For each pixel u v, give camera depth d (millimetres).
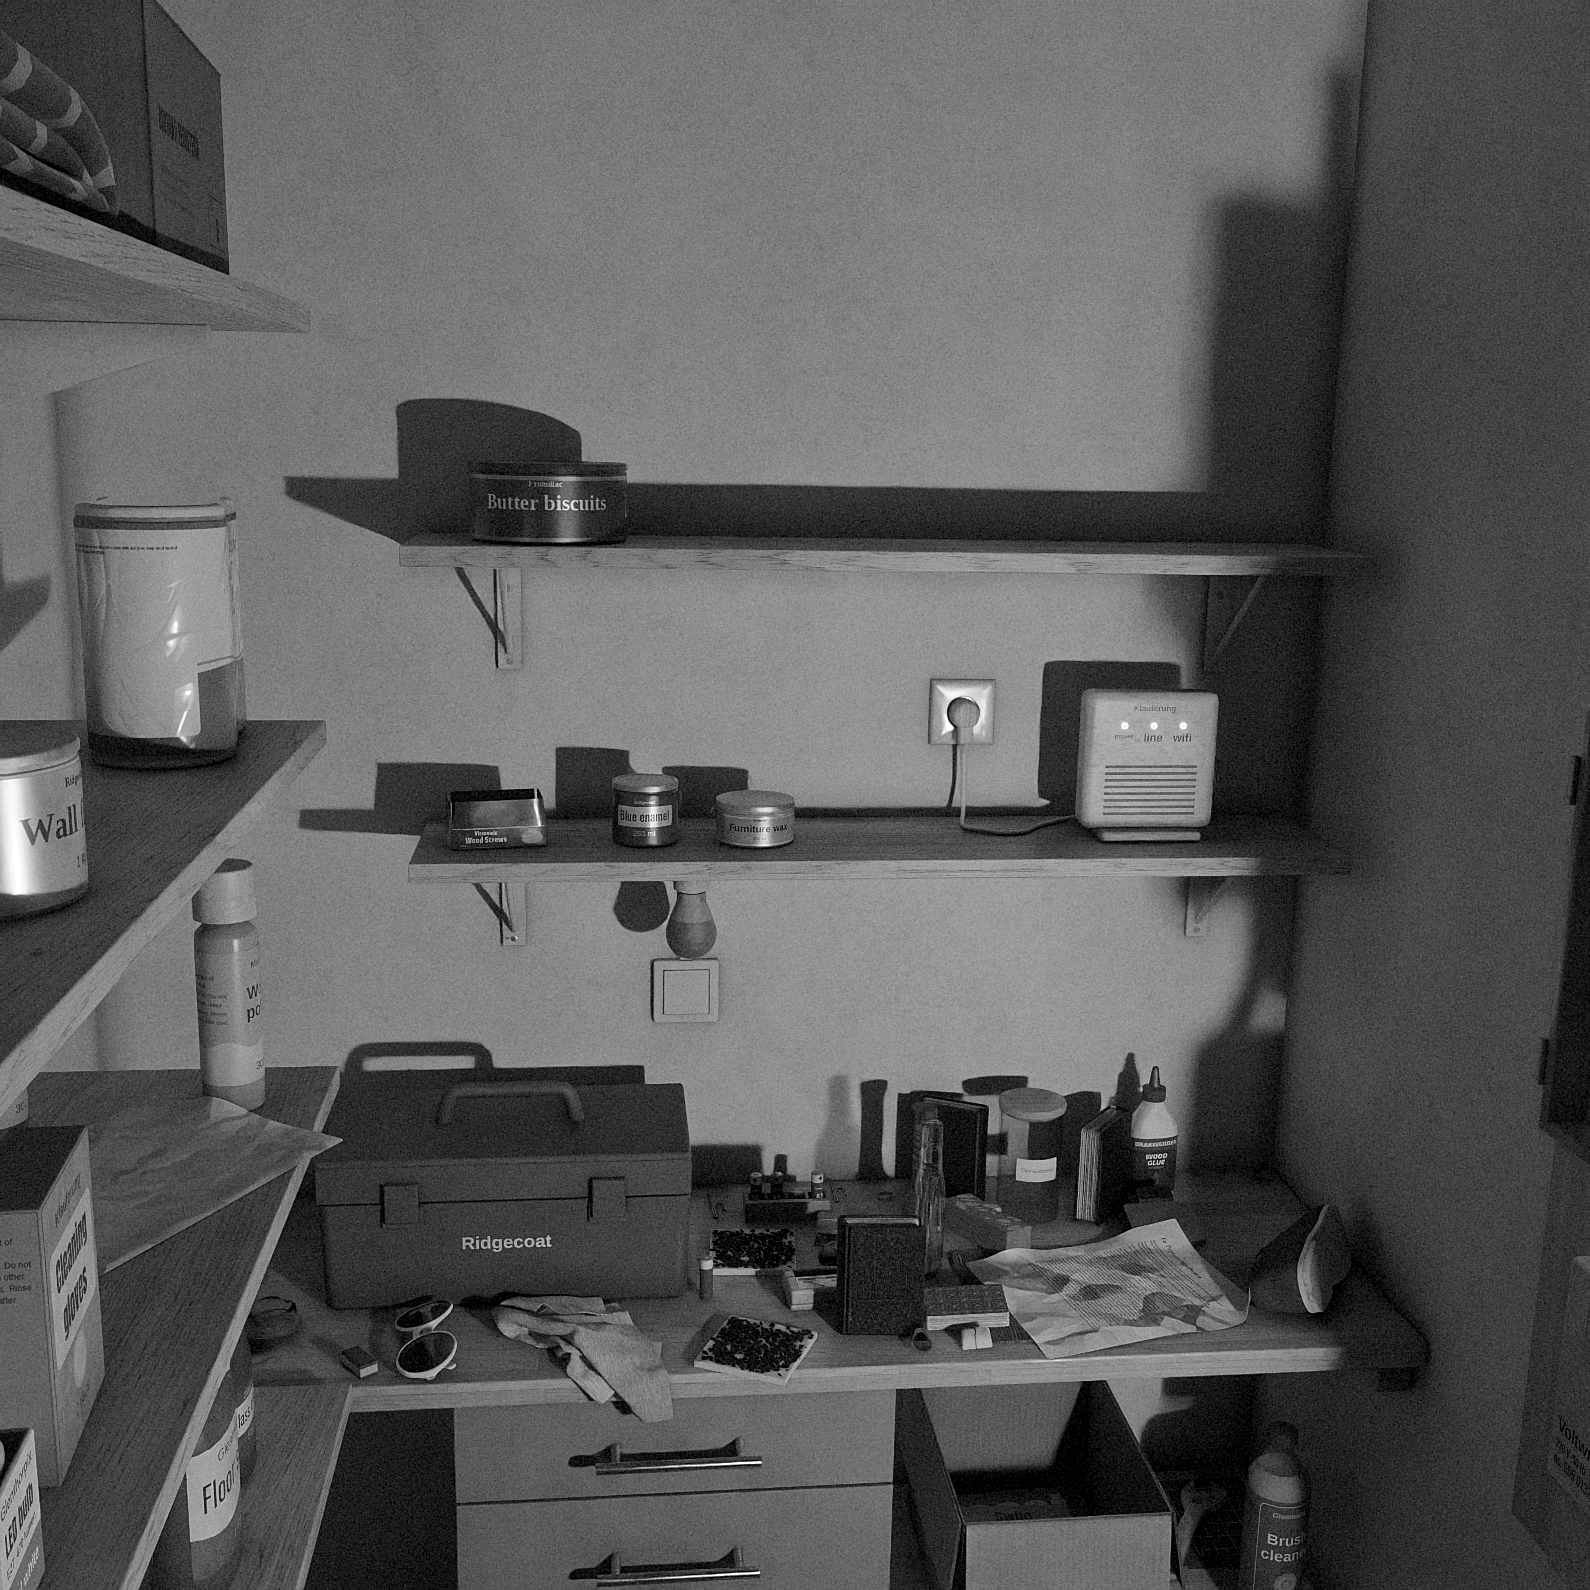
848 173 1977
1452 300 1805
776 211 1977
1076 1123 2258
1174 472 2092
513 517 1820
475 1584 1810
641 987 2154
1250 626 2143
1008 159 1994
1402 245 1917
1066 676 2130
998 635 2110
